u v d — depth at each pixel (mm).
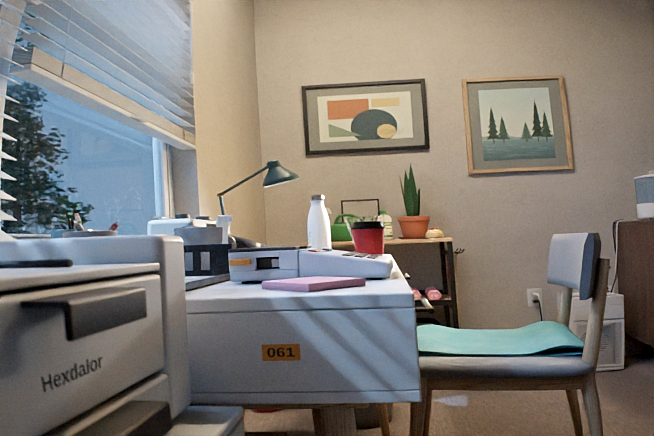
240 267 644
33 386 242
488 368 1109
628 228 2438
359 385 475
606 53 2662
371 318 476
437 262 2689
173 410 411
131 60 1416
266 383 482
